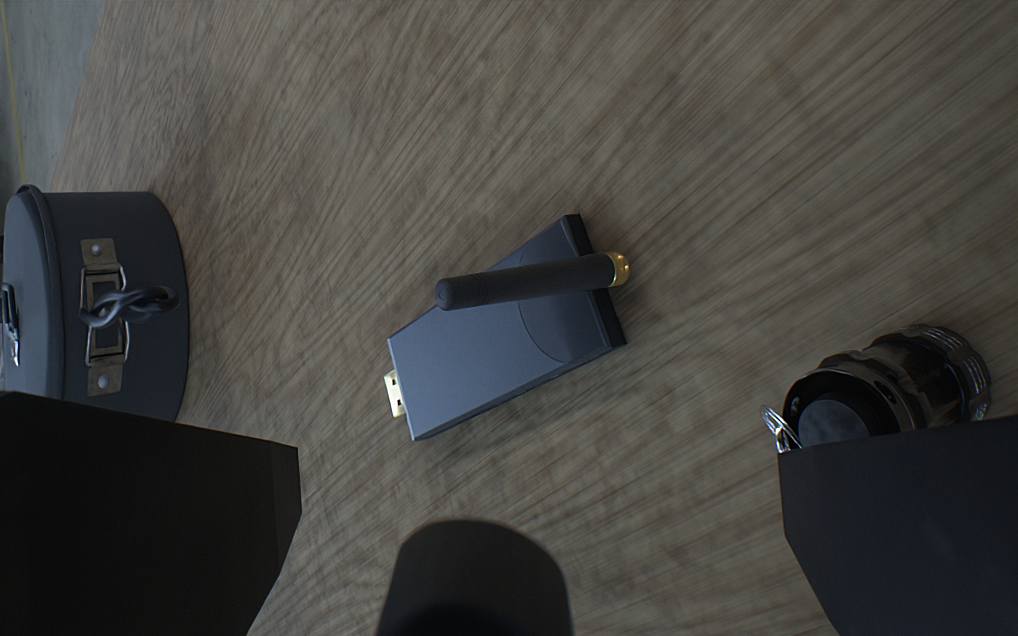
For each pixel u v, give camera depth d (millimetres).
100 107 628
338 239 329
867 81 159
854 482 84
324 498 336
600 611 214
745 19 181
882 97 157
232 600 106
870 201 158
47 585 75
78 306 422
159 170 511
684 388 193
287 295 365
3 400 72
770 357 175
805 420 119
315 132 345
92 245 441
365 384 311
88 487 82
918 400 117
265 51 387
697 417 190
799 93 171
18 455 73
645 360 203
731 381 183
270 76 382
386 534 298
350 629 318
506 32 247
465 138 263
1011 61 139
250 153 399
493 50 252
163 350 450
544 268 186
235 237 413
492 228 251
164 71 505
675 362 195
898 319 154
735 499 182
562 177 227
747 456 179
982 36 143
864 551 83
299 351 355
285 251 367
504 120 247
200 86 455
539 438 233
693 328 191
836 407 116
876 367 121
